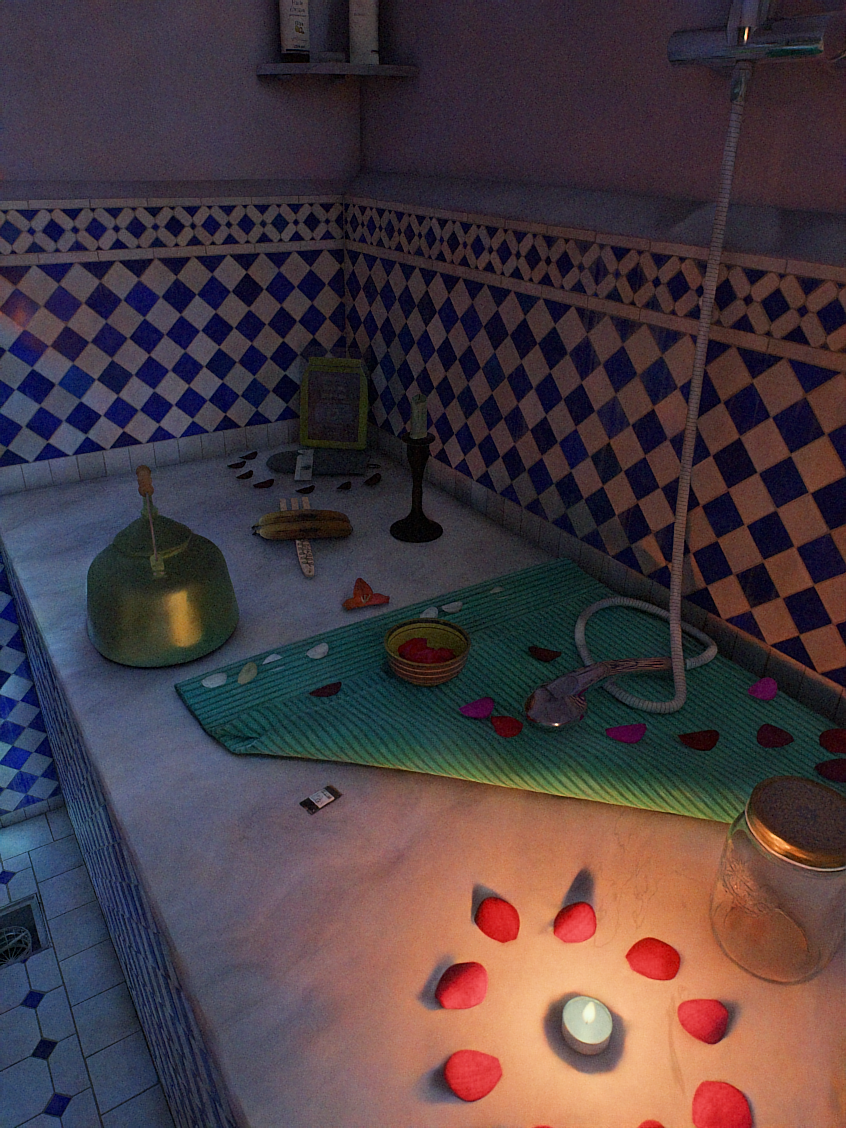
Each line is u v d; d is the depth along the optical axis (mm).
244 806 842
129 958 1265
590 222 1130
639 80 1061
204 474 1649
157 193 1473
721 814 818
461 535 1426
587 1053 620
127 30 1365
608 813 845
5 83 1303
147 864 773
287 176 1609
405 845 801
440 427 1564
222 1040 625
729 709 964
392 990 665
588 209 1152
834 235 874
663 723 938
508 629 1122
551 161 1227
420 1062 614
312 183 1635
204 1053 719
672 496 1114
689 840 815
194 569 1034
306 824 822
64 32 1319
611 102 1107
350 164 1669
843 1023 649
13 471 1528
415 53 1440
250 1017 642
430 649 993
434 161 1469
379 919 725
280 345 1721
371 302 1671
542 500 1354
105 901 1443
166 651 1027
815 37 785
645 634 1106
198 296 1586
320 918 724
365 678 1013
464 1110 584
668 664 996
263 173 1581
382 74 1421
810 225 902
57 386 1509
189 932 708
